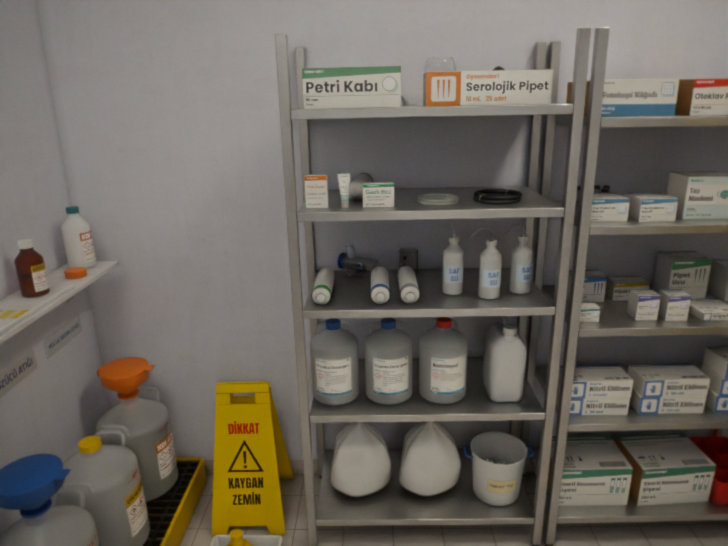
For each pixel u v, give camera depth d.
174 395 2.434
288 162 1.658
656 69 1.978
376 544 2.131
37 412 1.925
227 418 2.164
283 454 2.419
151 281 2.269
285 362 2.373
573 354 1.838
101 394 2.386
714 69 1.973
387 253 2.213
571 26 1.939
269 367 2.382
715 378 1.962
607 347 2.323
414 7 1.931
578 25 1.938
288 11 1.942
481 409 1.946
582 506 2.104
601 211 1.756
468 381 2.140
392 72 1.648
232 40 1.975
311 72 1.644
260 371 2.389
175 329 2.334
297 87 1.987
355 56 1.985
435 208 1.726
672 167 2.085
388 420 1.932
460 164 2.098
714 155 2.068
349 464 2.124
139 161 2.117
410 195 1.964
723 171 2.086
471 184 2.121
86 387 2.262
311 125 2.064
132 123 2.072
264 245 2.212
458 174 2.110
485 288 1.859
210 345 2.354
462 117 2.044
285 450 2.404
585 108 1.765
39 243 1.957
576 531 2.164
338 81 1.653
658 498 2.089
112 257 2.240
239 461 2.172
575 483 2.076
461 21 1.942
